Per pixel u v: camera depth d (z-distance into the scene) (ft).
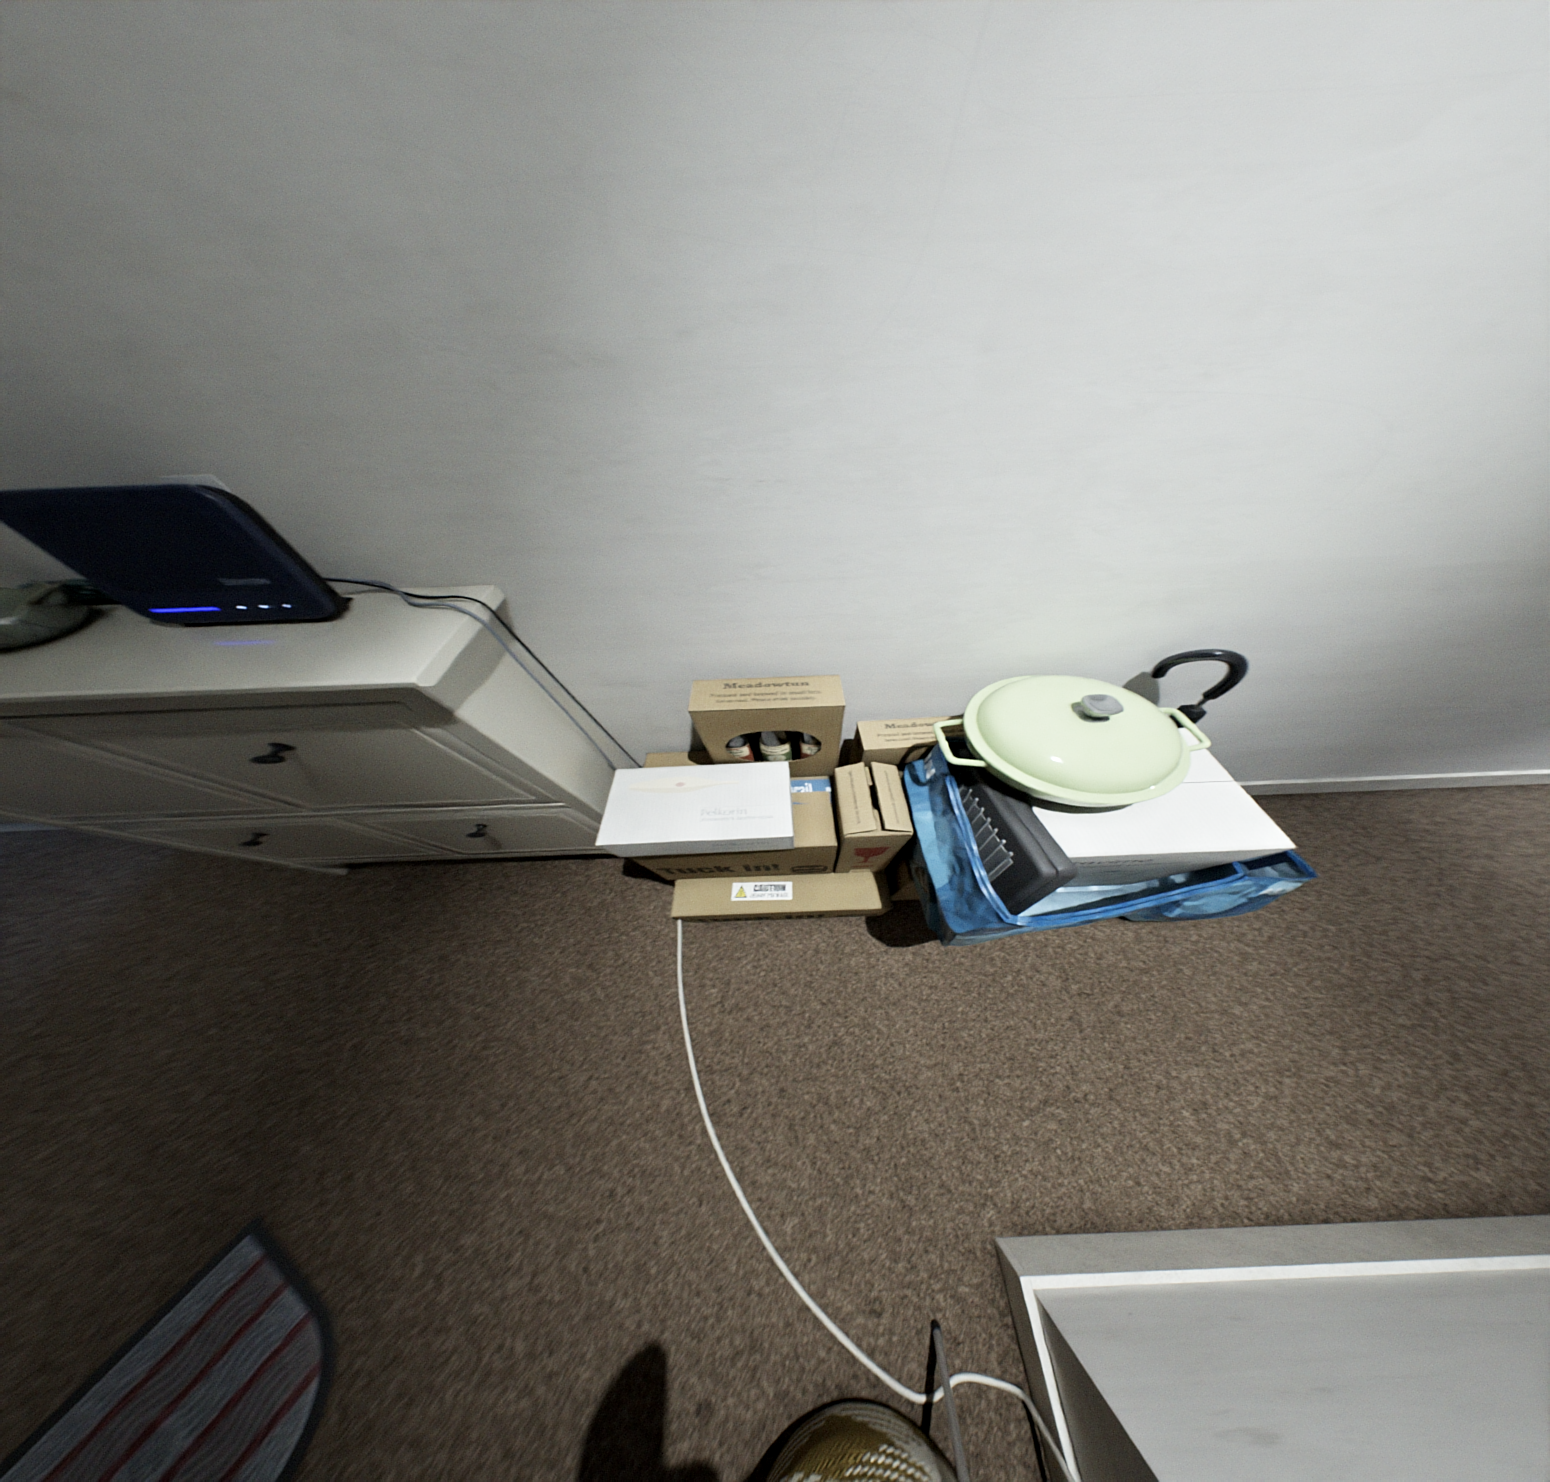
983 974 3.392
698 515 1.482
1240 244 0.950
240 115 0.765
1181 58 0.748
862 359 1.110
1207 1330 1.877
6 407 1.137
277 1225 2.573
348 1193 2.657
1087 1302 2.050
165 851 4.325
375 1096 2.973
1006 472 1.387
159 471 1.293
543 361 1.091
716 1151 2.744
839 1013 3.238
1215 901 2.964
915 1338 2.246
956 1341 2.237
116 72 0.725
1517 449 1.379
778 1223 2.530
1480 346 1.132
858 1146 2.743
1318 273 0.996
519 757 1.946
